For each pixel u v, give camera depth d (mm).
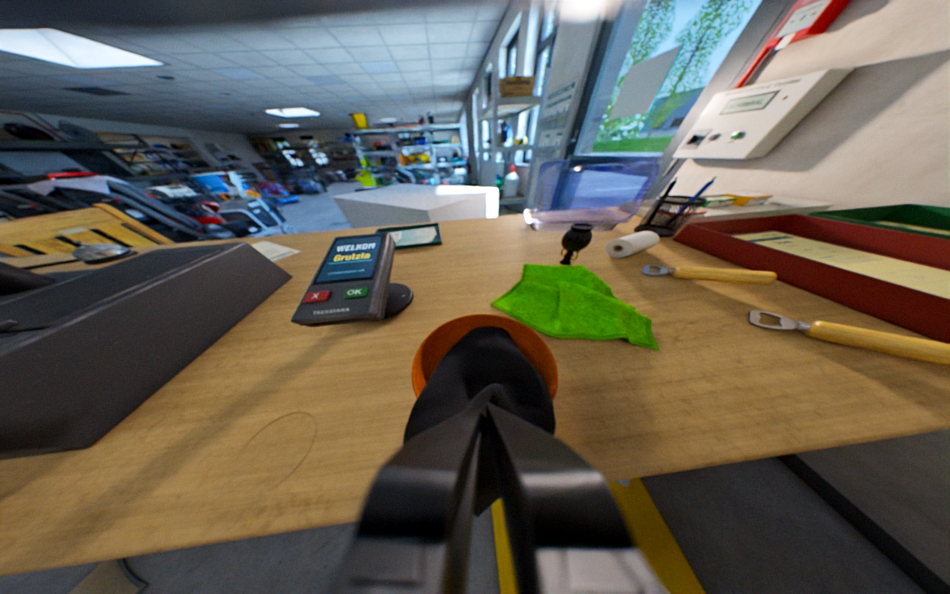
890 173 431
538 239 456
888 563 506
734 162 658
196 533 117
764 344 199
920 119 396
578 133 1363
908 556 485
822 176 509
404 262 396
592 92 1184
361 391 182
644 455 134
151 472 142
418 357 161
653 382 174
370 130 4892
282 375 200
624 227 489
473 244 453
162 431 163
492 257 393
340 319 185
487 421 102
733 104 594
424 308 275
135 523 121
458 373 157
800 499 602
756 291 266
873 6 419
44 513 127
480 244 451
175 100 4138
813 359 183
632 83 957
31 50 2338
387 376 193
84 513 126
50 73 2750
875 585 483
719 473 658
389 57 2941
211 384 197
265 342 239
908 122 406
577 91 1275
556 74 1484
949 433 419
